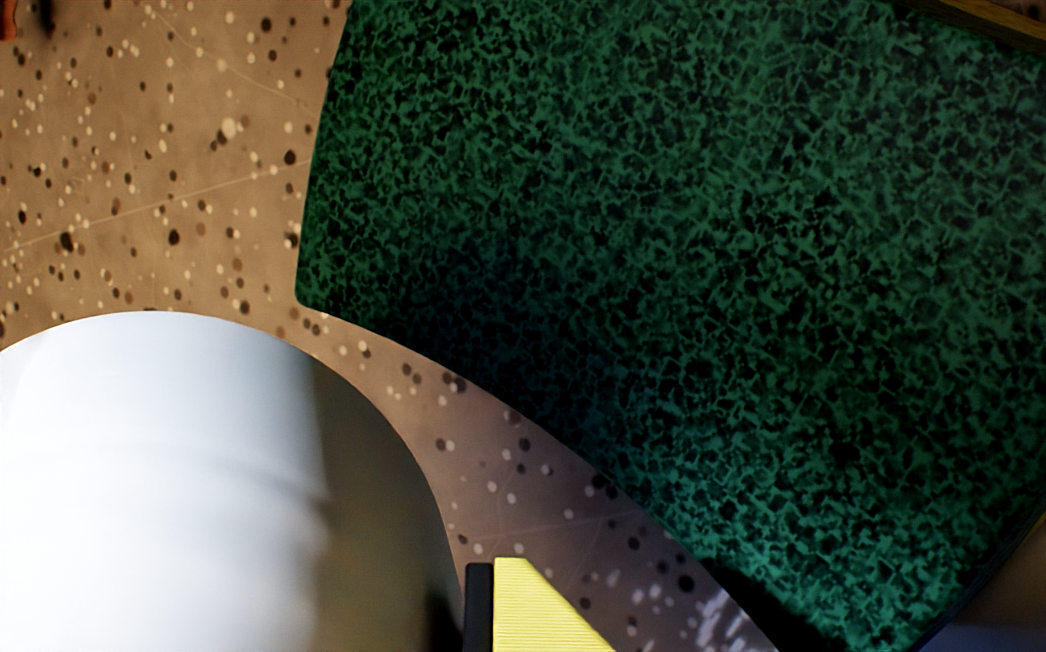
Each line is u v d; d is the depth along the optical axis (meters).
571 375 0.164
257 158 0.223
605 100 0.155
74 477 0.096
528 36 0.159
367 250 0.177
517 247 0.165
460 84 0.165
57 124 0.249
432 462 0.215
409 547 0.108
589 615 0.204
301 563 0.096
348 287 0.180
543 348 0.165
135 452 0.099
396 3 0.168
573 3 0.155
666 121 0.151
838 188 0.142
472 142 0.165
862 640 0.149
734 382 0.152
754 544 0.154
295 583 0.094
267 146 0.222
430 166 0.169
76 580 0.089
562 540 0.204
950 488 0.141
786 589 0.153
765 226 0.147
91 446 0.099
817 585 0.151
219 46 0.224
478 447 0.209
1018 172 0.132
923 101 0.136
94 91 0.242
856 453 0.146
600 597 0.202
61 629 0.086
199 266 0.235
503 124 0.163
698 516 0.158
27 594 0.088
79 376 0.109
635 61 0.152
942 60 0.134
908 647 0.147
